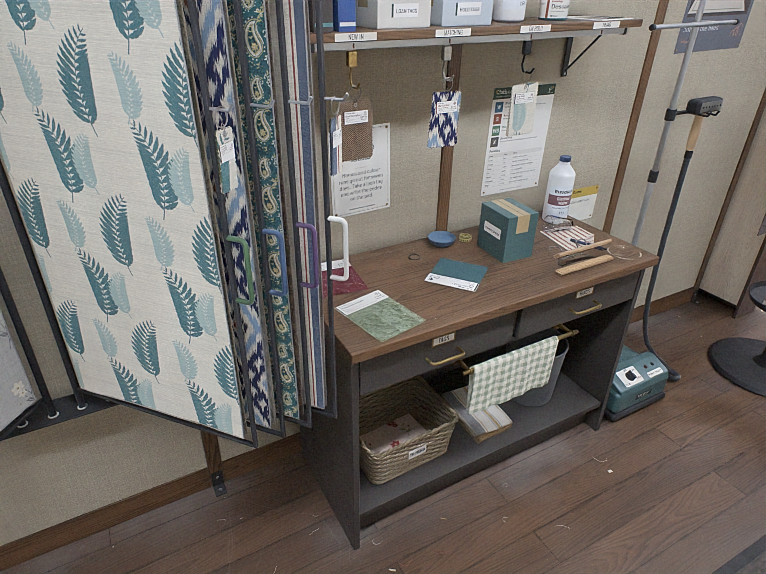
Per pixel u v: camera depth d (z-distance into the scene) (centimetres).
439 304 154.1
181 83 89.7
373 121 164.0
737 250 289.1
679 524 186.9
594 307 175.5
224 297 111.7
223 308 110.9
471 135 184.6
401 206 183.4
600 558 175.5
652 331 287.4
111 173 104.9
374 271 170.8
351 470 158.9
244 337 120.8
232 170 96.2
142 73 91.8
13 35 98.1
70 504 171.8
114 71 93.6
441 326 144.7
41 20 94.2
